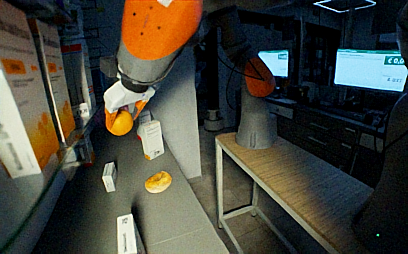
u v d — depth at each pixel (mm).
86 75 497
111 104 347
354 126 1151
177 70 1702
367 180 1103
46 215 452
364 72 1232
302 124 1612
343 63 1314
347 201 583
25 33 186
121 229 309
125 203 546
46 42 237
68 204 524
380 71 1156
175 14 232
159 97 1714
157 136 821
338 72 1362
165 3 219
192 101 1862
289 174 778
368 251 398
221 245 406
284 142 1087
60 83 289
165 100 1746
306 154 933
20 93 167
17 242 333
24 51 181
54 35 268
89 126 1190
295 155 932
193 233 442
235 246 1211
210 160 2655
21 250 338
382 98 2348
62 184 611
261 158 924
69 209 503
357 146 1151
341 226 488
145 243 411
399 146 359
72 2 726
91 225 452
